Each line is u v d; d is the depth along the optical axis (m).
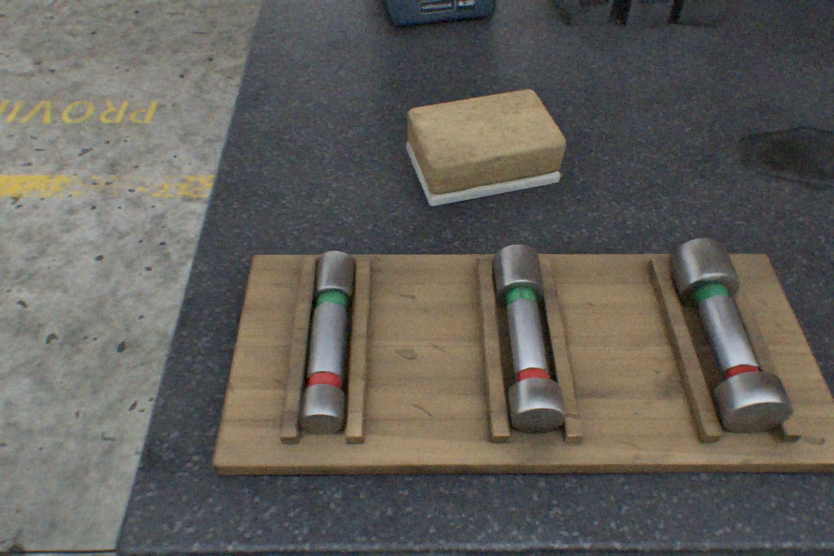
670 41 0.557
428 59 0.538
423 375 0.338
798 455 0.313
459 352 0.347
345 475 0.317
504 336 0.354
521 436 0.318
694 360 0.336
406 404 0.328
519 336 0.332
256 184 0.444
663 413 0.326
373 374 0.338
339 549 0.297
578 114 0.494
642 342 0.352
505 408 0.318
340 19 0.575
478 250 0.408
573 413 0.317
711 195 0.441
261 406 0.326
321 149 0.467
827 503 0.311
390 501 0.309
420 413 0.325
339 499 0.310
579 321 0.360
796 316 0.379
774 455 0.313
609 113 0.495
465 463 0.309
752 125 0.487
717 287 0.348
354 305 0.356
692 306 0.365
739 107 0.501
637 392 0.333
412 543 0.298
